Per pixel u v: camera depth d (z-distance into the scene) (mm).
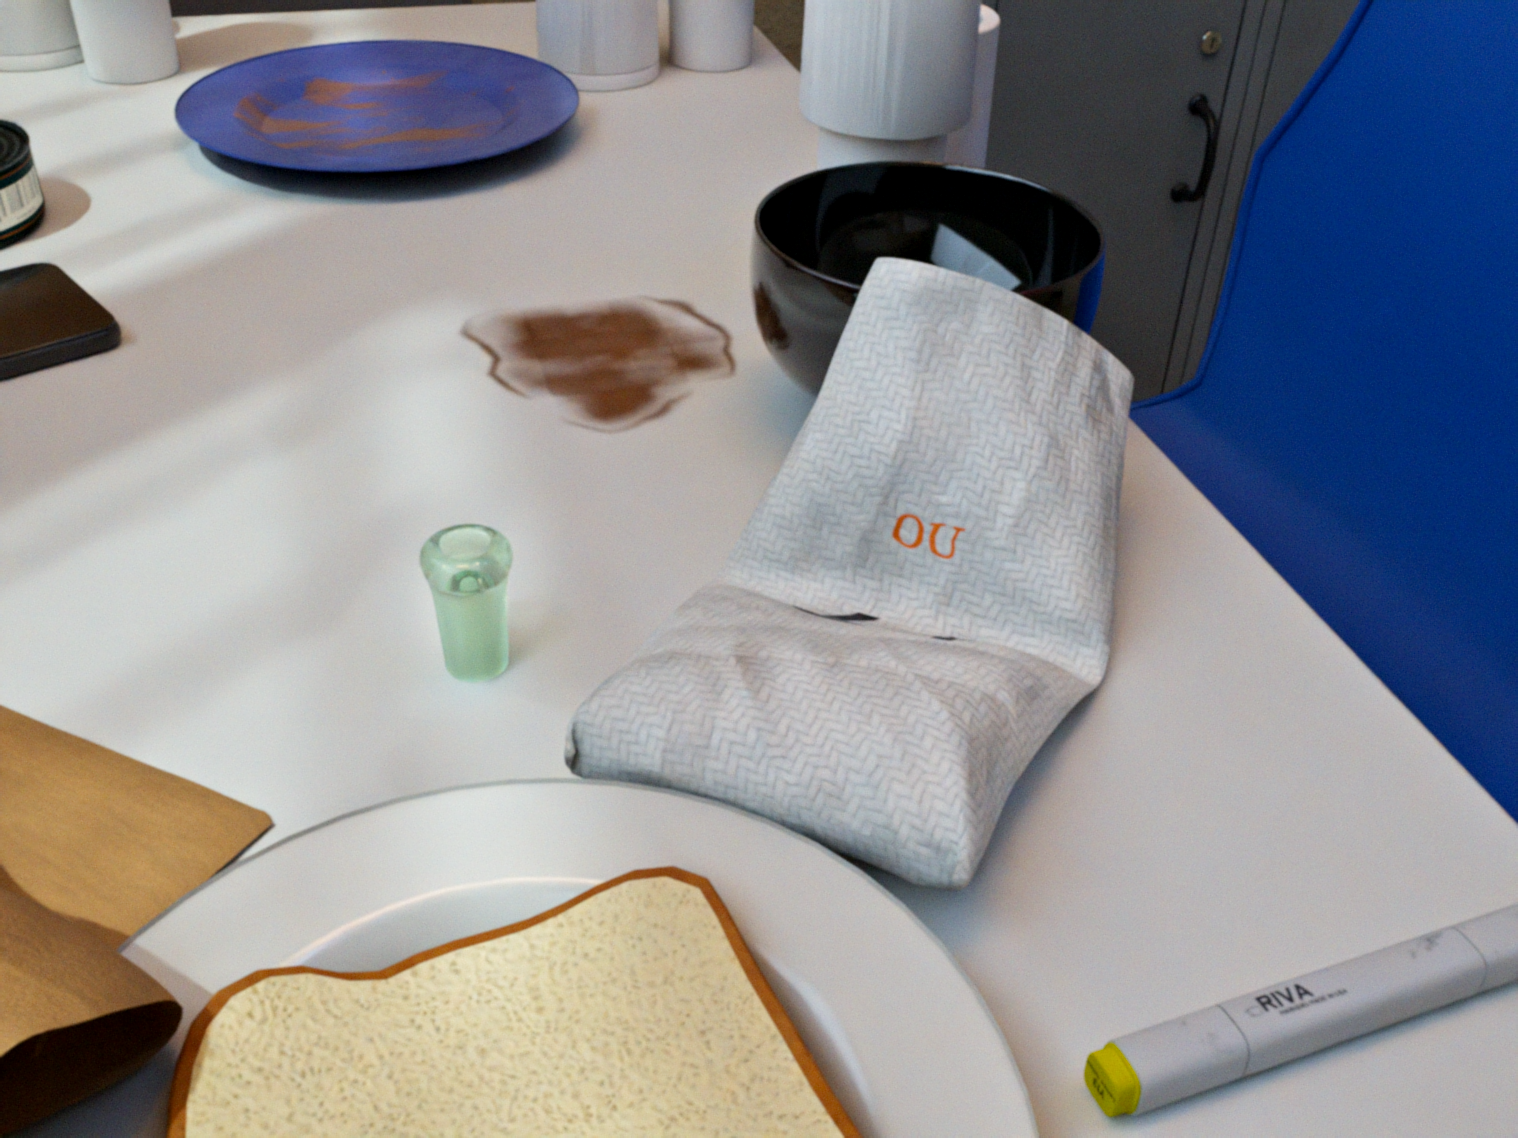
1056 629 405
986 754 335
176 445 487
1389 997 305
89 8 753
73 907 321
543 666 401
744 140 736
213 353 539
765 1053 281
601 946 301
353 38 852
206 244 616
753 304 486
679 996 291
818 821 328
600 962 298
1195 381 1007
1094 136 1462
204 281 588
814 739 331
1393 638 865
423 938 315
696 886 309
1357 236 908
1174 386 1669
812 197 519
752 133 744
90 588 423
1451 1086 302
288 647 404
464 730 380
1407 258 882
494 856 327
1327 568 916
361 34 859
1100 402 425
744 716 337
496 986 294
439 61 781
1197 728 389
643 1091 275
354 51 785
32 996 244
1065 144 1458
